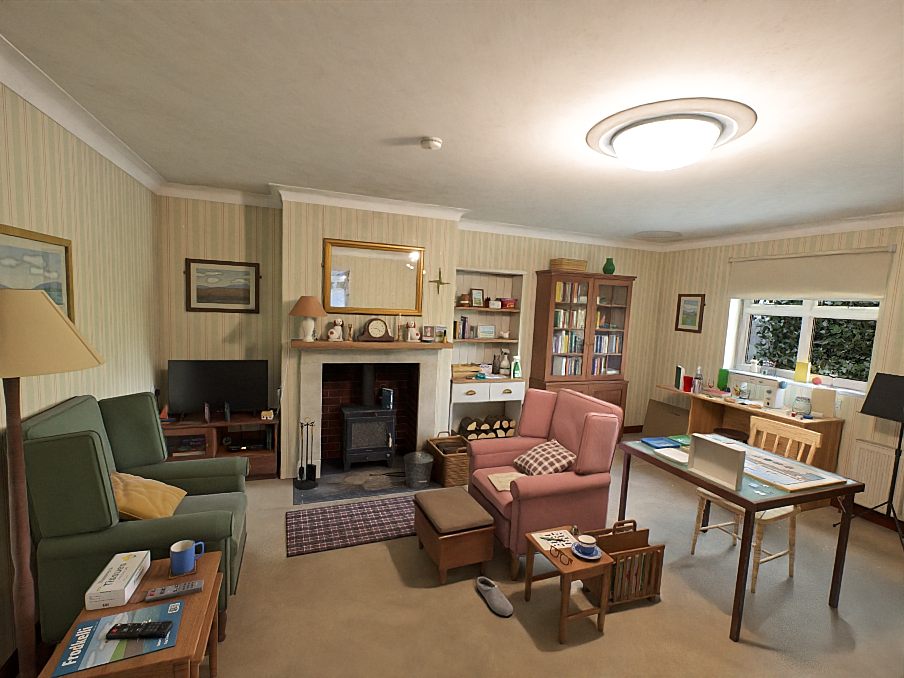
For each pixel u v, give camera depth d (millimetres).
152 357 3308
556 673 1812
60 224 1985
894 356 3208
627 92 1601
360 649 1885
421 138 2158
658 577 2257
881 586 2516
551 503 2372
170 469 2277
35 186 1790
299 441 3583
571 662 1871
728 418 4375
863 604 2348
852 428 3444
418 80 1588
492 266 4458
